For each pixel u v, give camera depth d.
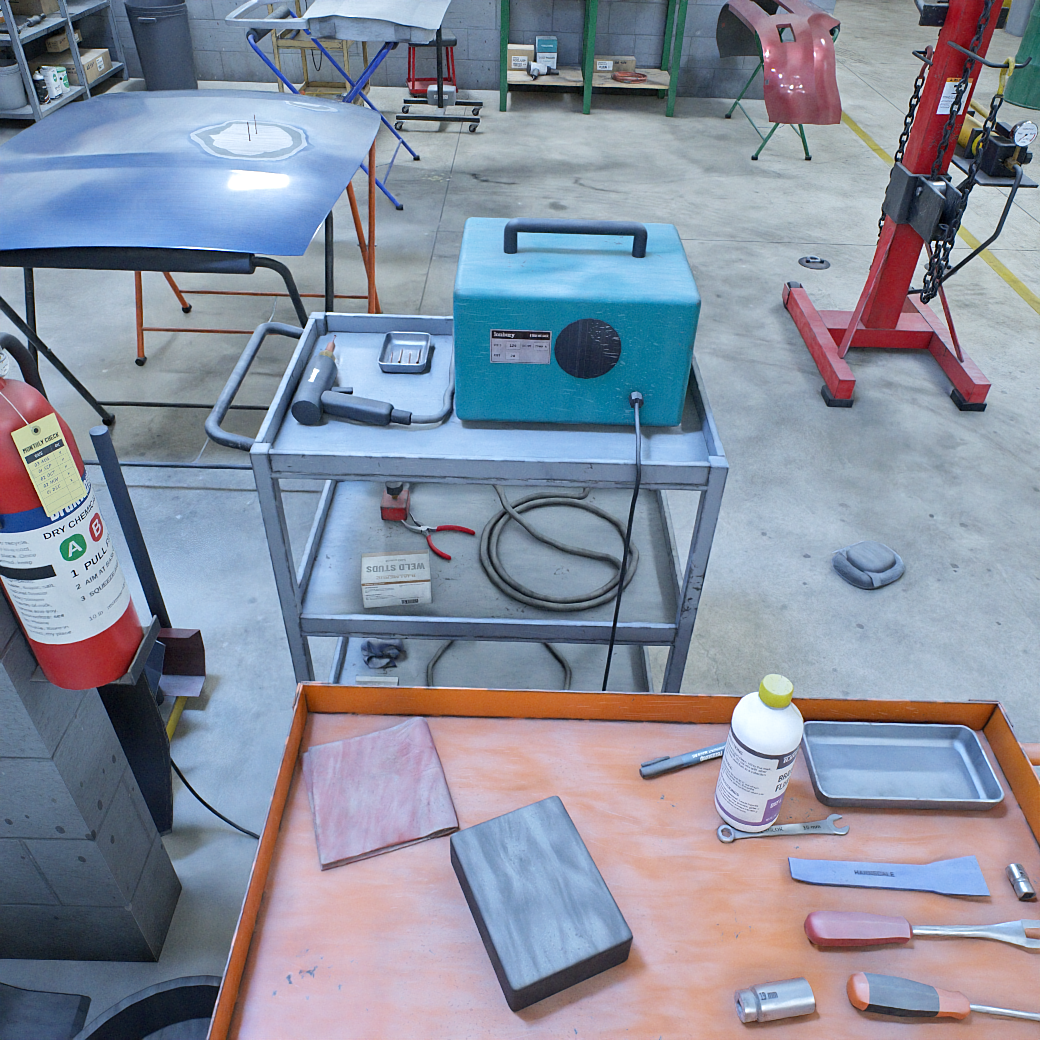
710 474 1.271
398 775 0.946
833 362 3.138
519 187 4.853
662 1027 0.762
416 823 0.897
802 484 2.747
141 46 5.974
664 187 4.925
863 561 2.382
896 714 1.006
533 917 0.783
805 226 4.512
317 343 1.588
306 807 0.919
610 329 1.265
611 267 1.312
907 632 2.255
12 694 1.089
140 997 1.413
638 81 6.046
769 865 0.883
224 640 2.164
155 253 2.053
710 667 2.142
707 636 2.223
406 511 1.710
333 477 1.282
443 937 0.817
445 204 4.609
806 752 0.966
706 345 3.456
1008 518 2.642
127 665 1.114
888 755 0.988
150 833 1.510
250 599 2.278
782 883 0.868
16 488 0.901
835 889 0.865
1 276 3.760
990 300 3.867
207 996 1.449
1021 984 0.799
